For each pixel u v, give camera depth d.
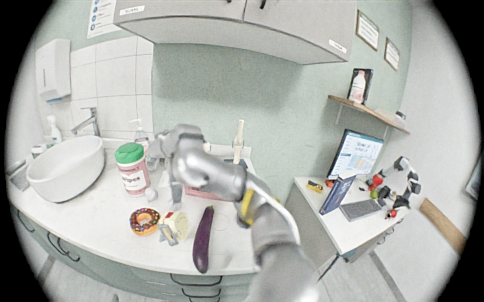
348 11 0.276
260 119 0.765
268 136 0.819
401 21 0.475
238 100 0.701
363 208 0.701
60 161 0.355
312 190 0.868
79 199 0.313
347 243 0.507
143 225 0.309
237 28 0.343
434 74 0.433
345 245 0.498
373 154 0.819
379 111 0.794
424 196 0.598
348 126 0.876
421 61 0.528
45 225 0.157
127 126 0.643
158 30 0.339
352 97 0.618
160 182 0.525
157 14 0.238
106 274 0.356
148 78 0.563
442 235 0.330
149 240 0.309
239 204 0.258
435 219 0.436
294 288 0.094
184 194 0.500
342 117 0.835
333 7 0.273
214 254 0.324
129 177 0.383
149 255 0.272
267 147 0.850
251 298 0.099
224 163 0.235
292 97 0.732
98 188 0.394
